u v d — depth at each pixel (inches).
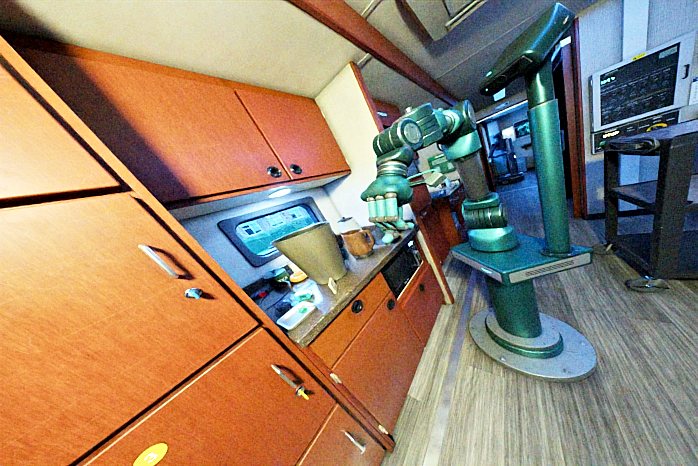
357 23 29.05
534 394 30.33
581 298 43.57
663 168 30.13
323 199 54.94
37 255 9.88
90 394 10.43
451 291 60.51
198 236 32.56
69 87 17.06
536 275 23.67
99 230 11.45
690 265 36.25
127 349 11.58
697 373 26.82
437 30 37.83
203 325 14.35
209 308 14.76
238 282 35.99
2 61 10.36
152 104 21.00
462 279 64.54
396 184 12.20
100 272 11.25
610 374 29.67
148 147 20.27
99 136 17.92
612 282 44.90
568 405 27.94
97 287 11.10
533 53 14.04
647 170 60.15
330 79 36.31
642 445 22.75
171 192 21.10
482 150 147.59
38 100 11.01
